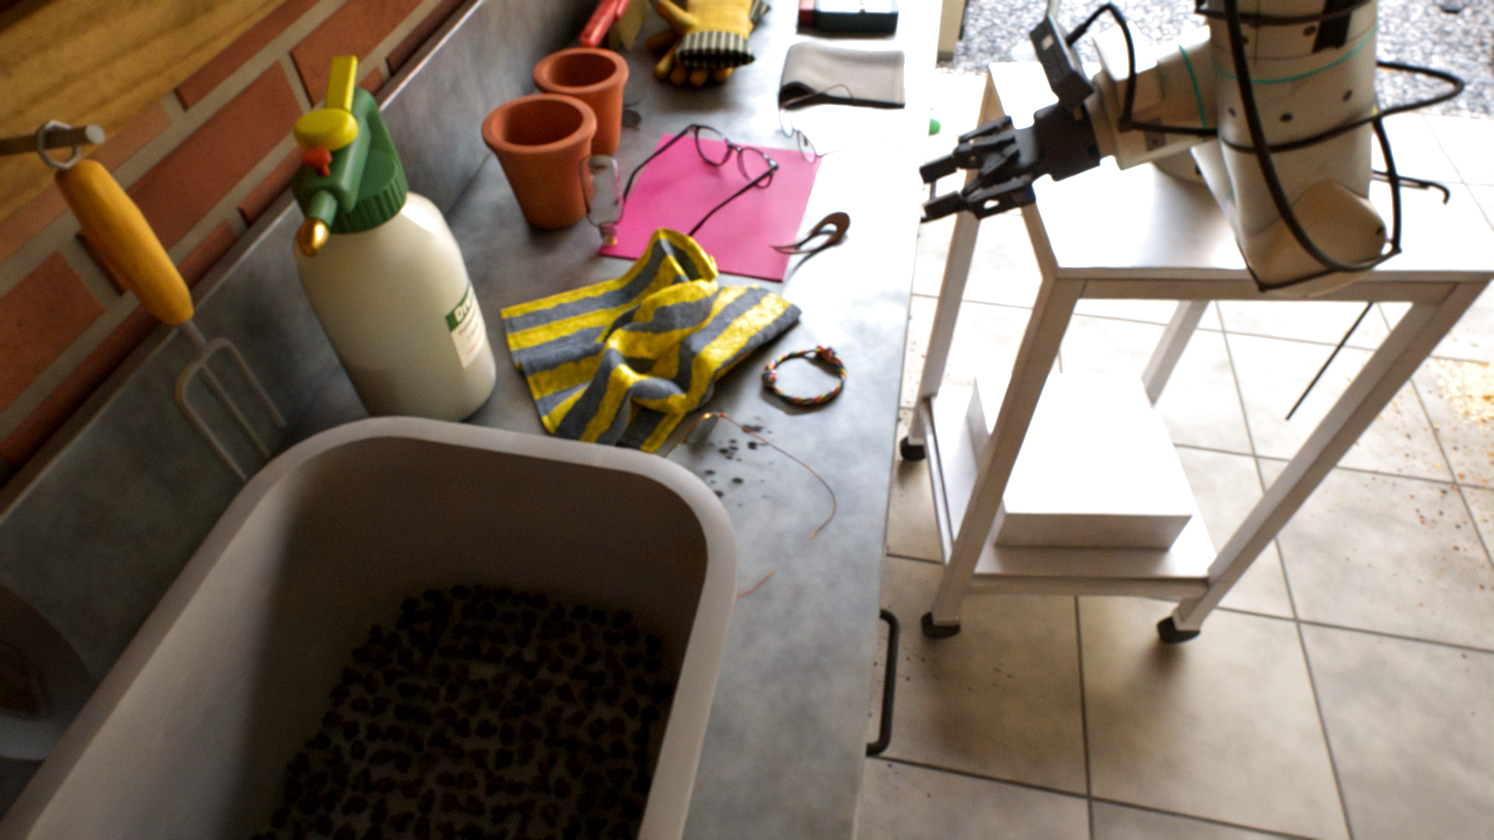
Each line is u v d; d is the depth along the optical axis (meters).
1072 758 1.430
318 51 0.775
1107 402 1.525
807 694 0.600
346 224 0.615
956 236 1.390
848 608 0.644
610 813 0.545
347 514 0.587
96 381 0.598
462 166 0.997
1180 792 1.393
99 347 0.599
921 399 1.685
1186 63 0.742
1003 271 2.269
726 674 0.610
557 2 1.195
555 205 0.930
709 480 0.725
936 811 1.376
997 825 1.361
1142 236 0.939
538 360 0.785
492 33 1.023
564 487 0.566
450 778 0.550
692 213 0.973
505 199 0.998
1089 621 1.595
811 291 0.885
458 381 0.734
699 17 1.197
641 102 1.142
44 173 0.507
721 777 0.563
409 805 0.549
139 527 0.613
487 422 0.770
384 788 0.542
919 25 1.286
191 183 0.654
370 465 0.576
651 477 0.540
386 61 0.881
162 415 0.619
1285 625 1.587
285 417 0.752
